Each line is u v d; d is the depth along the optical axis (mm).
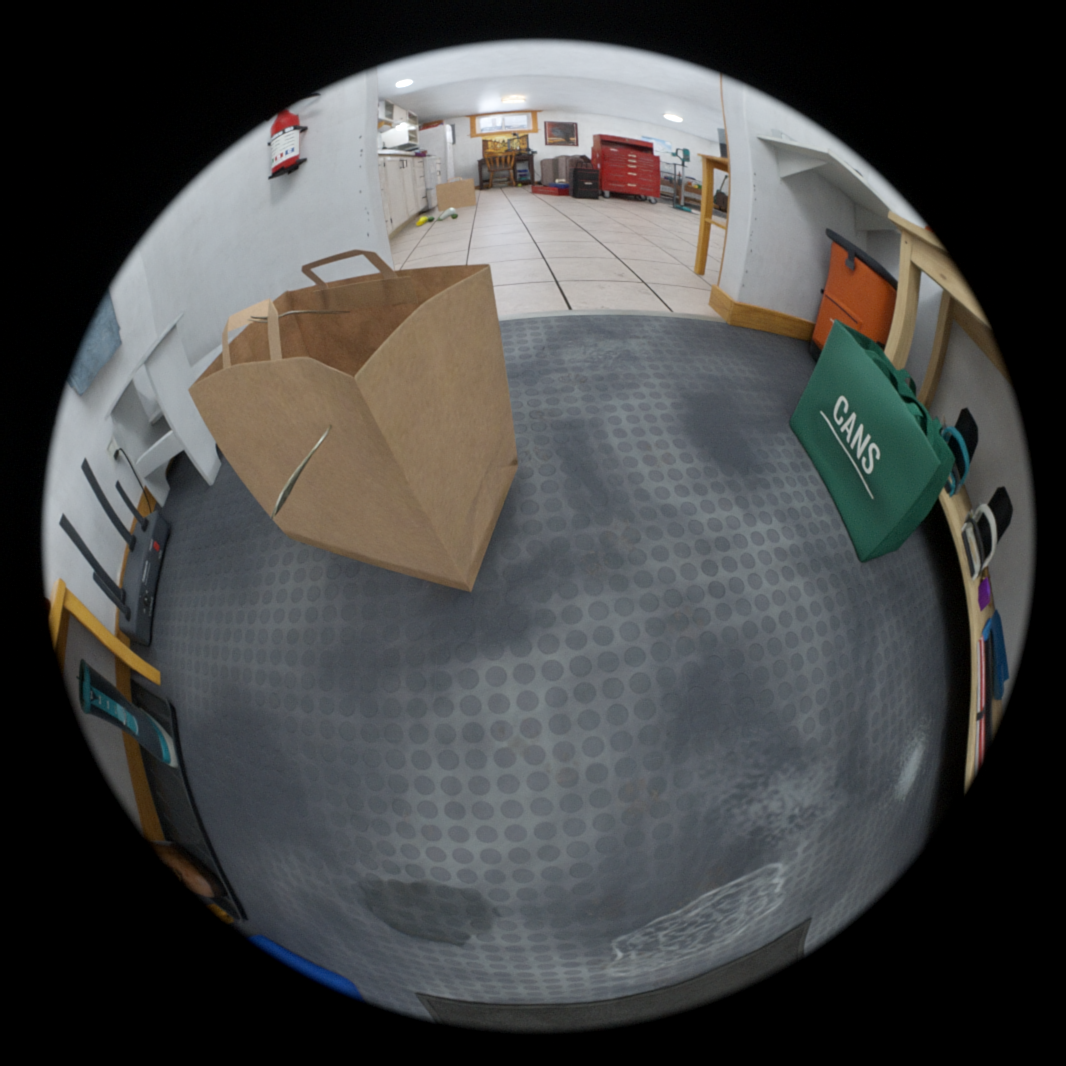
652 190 2558
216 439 367
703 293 1095
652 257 1319
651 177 2389
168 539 607
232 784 336
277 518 529
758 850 297
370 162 409
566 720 440
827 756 359
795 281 766
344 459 337
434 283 357
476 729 435
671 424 699
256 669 462
